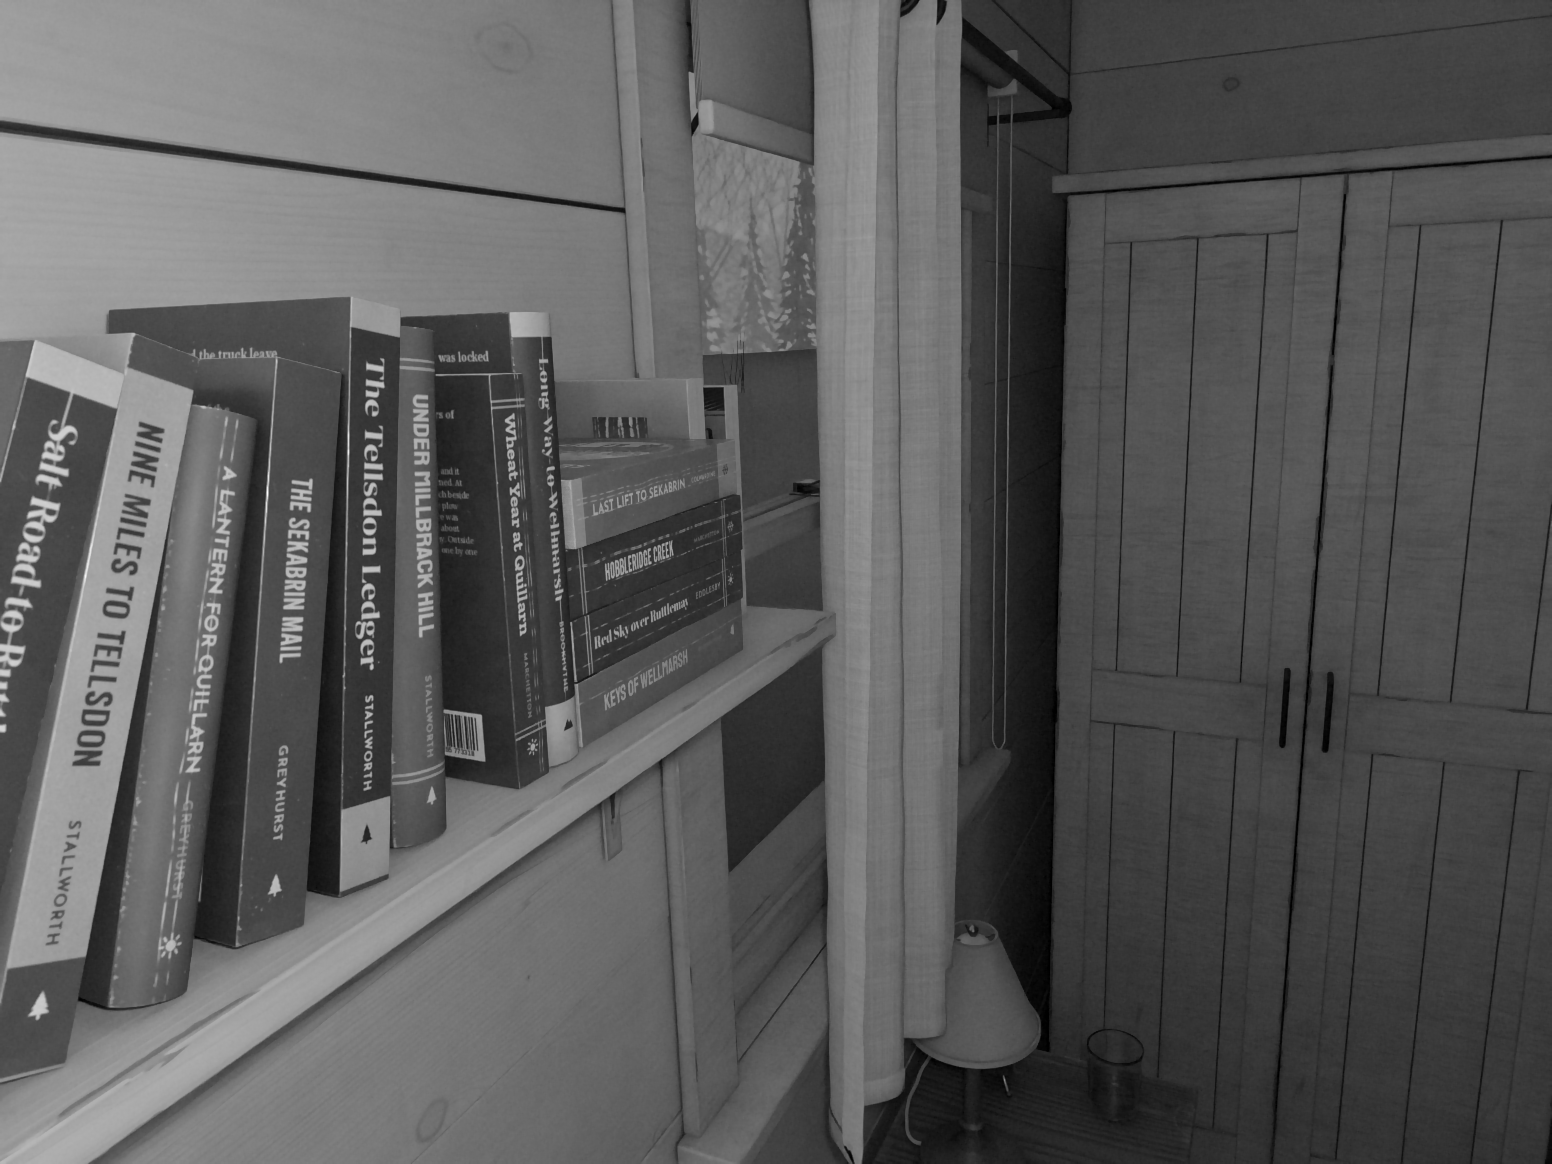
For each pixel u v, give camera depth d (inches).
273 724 15.26
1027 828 94.86
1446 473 66.10
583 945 33.74
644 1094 37.77
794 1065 43.89
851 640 37.41
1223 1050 79.79
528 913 31.11
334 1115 24.98
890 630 40.14
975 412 68.11
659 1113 38.82
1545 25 77.38
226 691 15.14
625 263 33.46
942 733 45.06
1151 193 69.30
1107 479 74.40
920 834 45.83
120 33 18.97
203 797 14.35
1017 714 88.25
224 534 14.35
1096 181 70.31
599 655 22.80
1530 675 66.87
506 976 30.38
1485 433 64.83
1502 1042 71.79
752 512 49.42
